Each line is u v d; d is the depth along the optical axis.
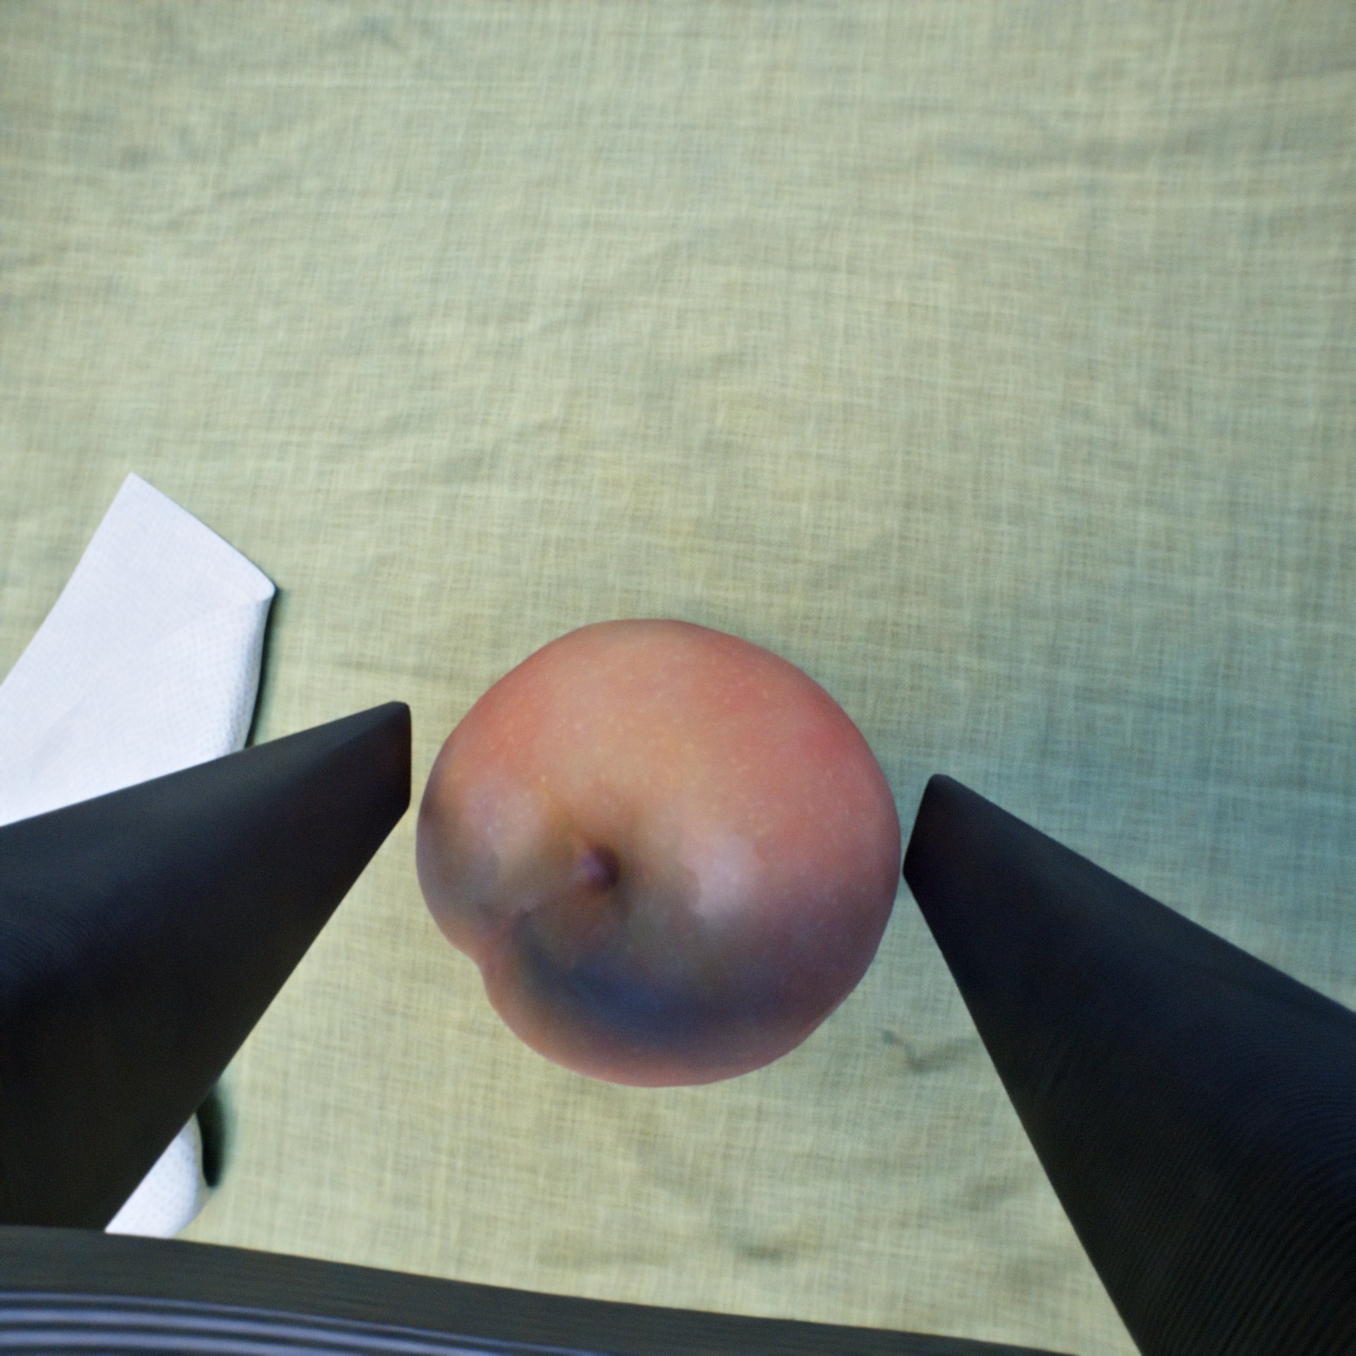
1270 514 0.150
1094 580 0.153
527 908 0.093
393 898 0.163
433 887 0.096
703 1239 0.151
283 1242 0.160
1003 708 0.153
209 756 0.152
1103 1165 0.052
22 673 0.176
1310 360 0.152
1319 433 0.150
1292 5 0.158
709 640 0.105
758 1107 0.152
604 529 0.165
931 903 0.094
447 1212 0.157
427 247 0.175
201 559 0.174
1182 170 0.158
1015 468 0.157
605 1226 0.153
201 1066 0.054
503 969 0.092
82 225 0.187
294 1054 0.163
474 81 0.178
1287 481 0.150
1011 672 0.154
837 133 0.167
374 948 0.163
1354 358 0.151
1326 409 0.151
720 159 0.169
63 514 0.181
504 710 0.101
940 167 0.164
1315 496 0.149
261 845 0.062
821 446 0.161
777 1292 0.148
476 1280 0.155
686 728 0.087
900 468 0.159
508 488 0.168
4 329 0.187
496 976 0.094
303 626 0.170
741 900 0.079
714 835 0.080
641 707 0.090
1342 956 0.142
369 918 0.164
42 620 0.179
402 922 0.163
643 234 0.170
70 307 0.185
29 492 0.182
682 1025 0.081
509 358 0.170
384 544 0.170
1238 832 0.146
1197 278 0.156
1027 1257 0.144
